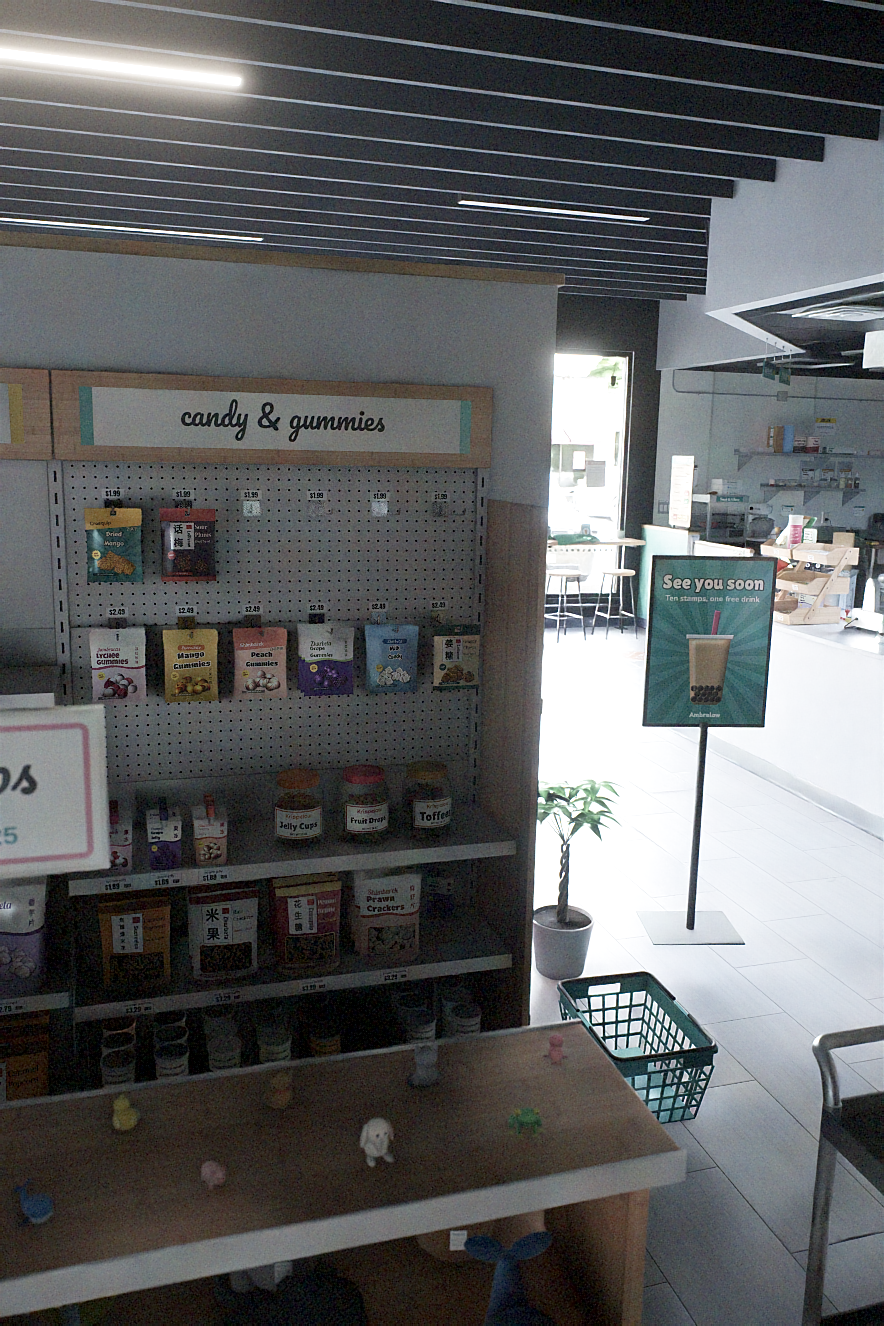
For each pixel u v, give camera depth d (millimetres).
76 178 6137
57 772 739
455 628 2633
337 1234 758
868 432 11495
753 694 3832
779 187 5619
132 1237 737
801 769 5572
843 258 5147
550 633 10497
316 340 2625
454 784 2887
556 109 4829
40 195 6462
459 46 3867
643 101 4522
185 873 2391
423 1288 957
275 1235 743
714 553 9677
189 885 2563
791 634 5583
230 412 2504
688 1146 2735
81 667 2546
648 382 10642
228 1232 744
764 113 4691
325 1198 780
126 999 2420
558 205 6349
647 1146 847
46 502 2455
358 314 2644
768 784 5790
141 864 2425
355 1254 996
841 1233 2440
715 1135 2782
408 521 2715
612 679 8410
